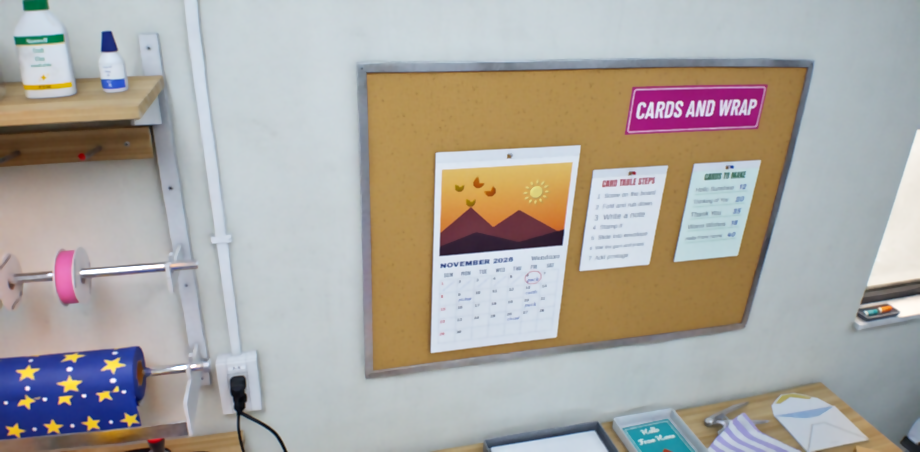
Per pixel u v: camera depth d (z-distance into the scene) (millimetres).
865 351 1638
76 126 922
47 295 1016
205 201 1019
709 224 1286
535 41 1046
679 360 1456
